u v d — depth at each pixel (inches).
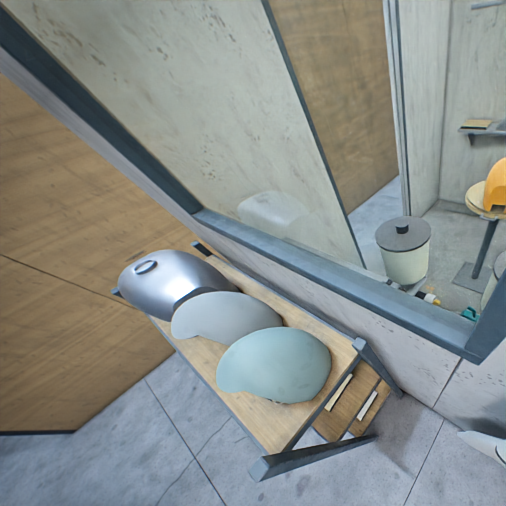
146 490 50.40
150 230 56.26
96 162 45.42
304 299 26.69
